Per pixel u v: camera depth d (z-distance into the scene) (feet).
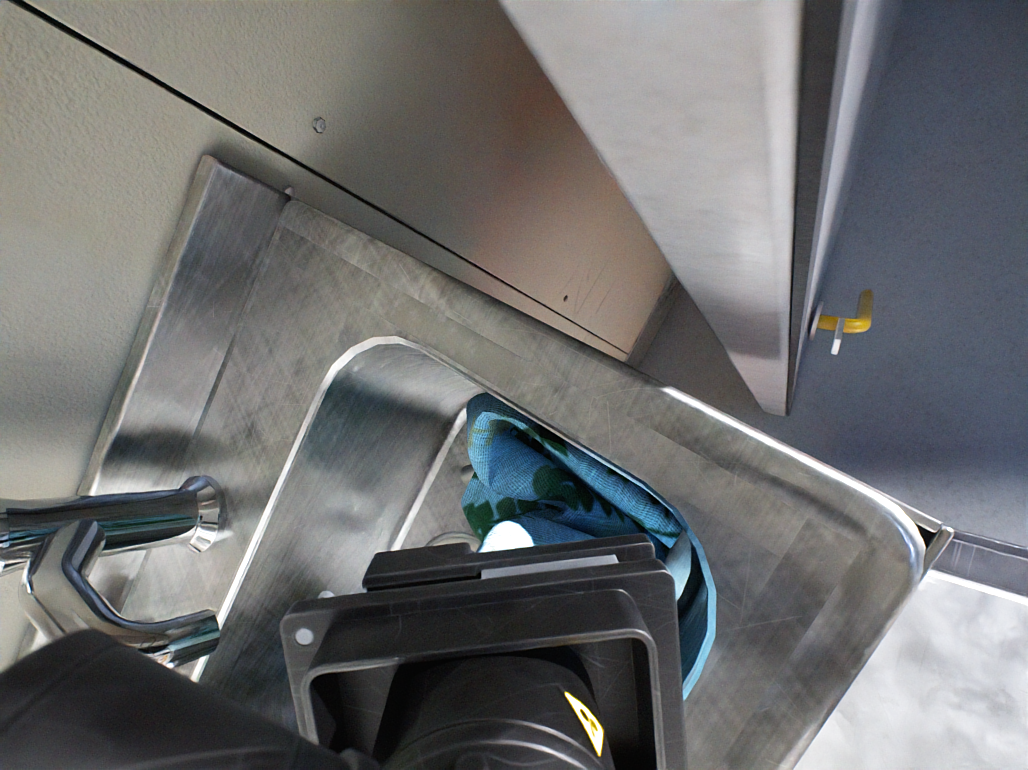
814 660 0.577
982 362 2.789
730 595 0.626
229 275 1.037
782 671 0.594
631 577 0.459
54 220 0.833
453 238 1.576
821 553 0.586
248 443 1.059
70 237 0.859
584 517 0.939
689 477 0.658
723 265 0.548
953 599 1.051
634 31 0.239
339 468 1.103
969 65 2.915
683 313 3.537
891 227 3.026
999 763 1.001
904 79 3.053
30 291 0.852
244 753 0.218
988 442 2.752
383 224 1.347
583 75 0.282
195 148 0.938
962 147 2.901
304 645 0.463
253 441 1.052
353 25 1.049
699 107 0.285
